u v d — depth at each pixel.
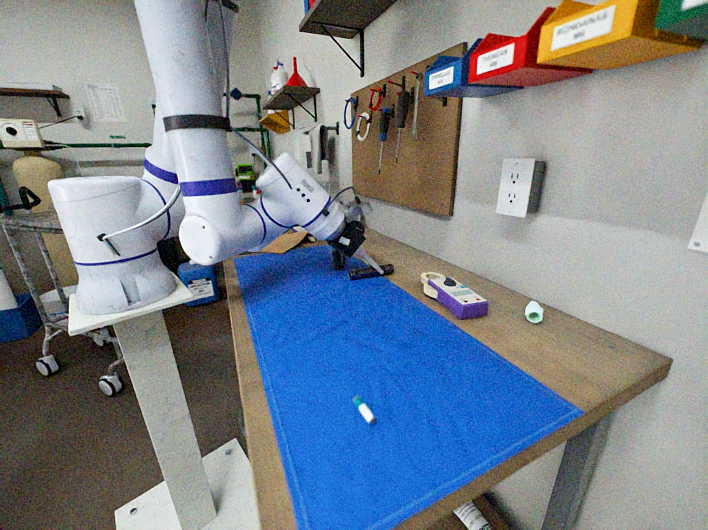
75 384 1.661
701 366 0.440
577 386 0.415
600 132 0.506
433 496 0.285
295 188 0.620
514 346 0.503
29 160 2.095
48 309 2.119
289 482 0.300
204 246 0.552
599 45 0.344
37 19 2.154
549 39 0.388
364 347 0.508
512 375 0.437
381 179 1.152
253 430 0.359
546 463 0.706
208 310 2.440
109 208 0.620
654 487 0.517
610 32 0.331
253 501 1.065
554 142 0.576
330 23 1.069
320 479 0.302
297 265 0.899
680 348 0.458
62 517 1.041
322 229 0.676
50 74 2.260
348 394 0.409
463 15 0.717
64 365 1.818
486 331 0.547
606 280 0.533
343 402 0.396
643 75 0.446
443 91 0.579
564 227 0.584
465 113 0.758
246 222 0.611
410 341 0.521
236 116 2.850
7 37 2.120
